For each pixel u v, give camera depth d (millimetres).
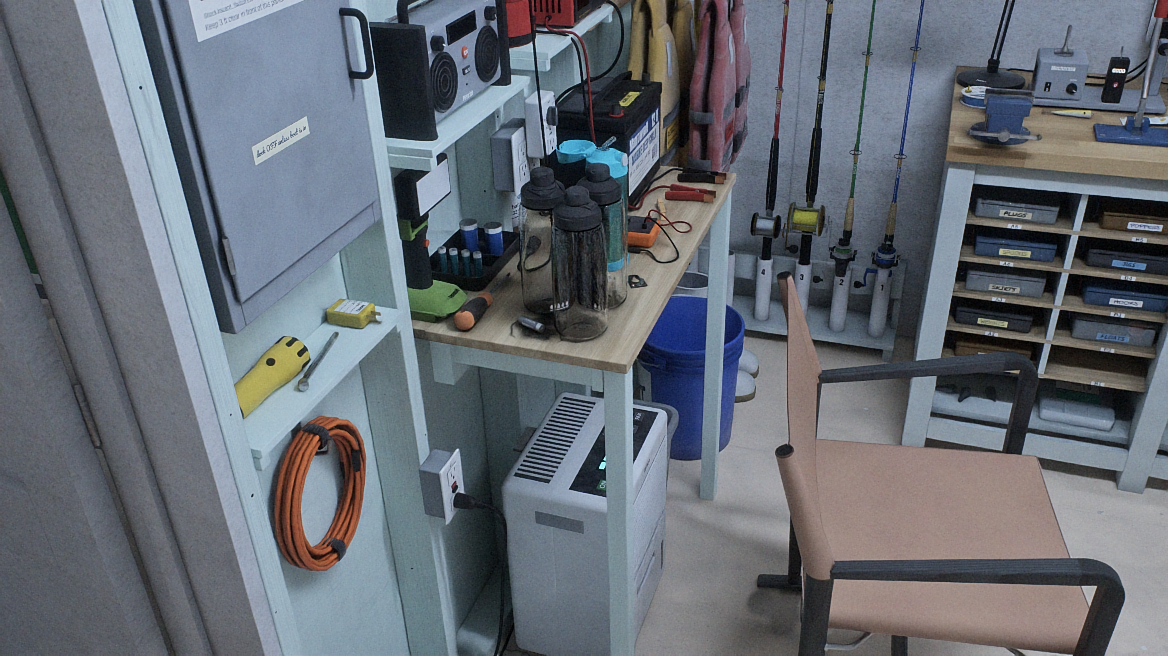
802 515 1478
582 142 1744
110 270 1040
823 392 2983
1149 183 2182
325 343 1434
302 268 1254
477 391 2086
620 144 1911
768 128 3051
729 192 2139
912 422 2672
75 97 936
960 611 1631
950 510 1849
